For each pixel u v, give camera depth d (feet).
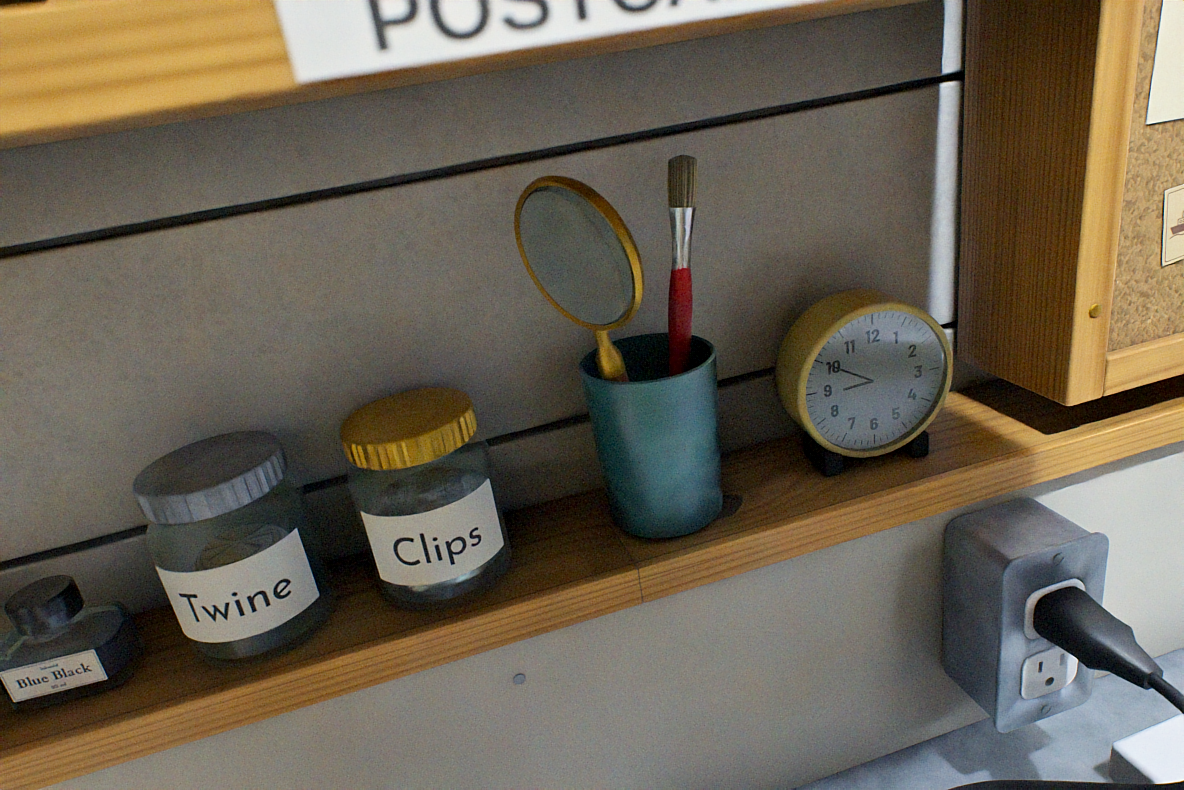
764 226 1.386
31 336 1.141
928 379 1.346
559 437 1.415
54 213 1.096
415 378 1.311
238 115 1.115
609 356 1.167
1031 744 1.511
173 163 1.114
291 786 1.197
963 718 1.558
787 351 1.347
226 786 1.167
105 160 1.091
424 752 1.242
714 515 1.287
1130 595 1.567
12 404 1.164
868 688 1.459
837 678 1.429
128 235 1.134
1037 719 1.372
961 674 1.424
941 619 1.450
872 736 1.506
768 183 1.361
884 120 1.380
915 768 1.500
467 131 1.203
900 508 1.309
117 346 1.175
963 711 1.551
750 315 1.437
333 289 1.229
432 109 1.179
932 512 1.330
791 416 1.399
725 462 1.474
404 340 1.285
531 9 0.415
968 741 1.538
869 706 1.476
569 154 1.258
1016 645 1.294
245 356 1.228
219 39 0.384
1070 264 1.257
